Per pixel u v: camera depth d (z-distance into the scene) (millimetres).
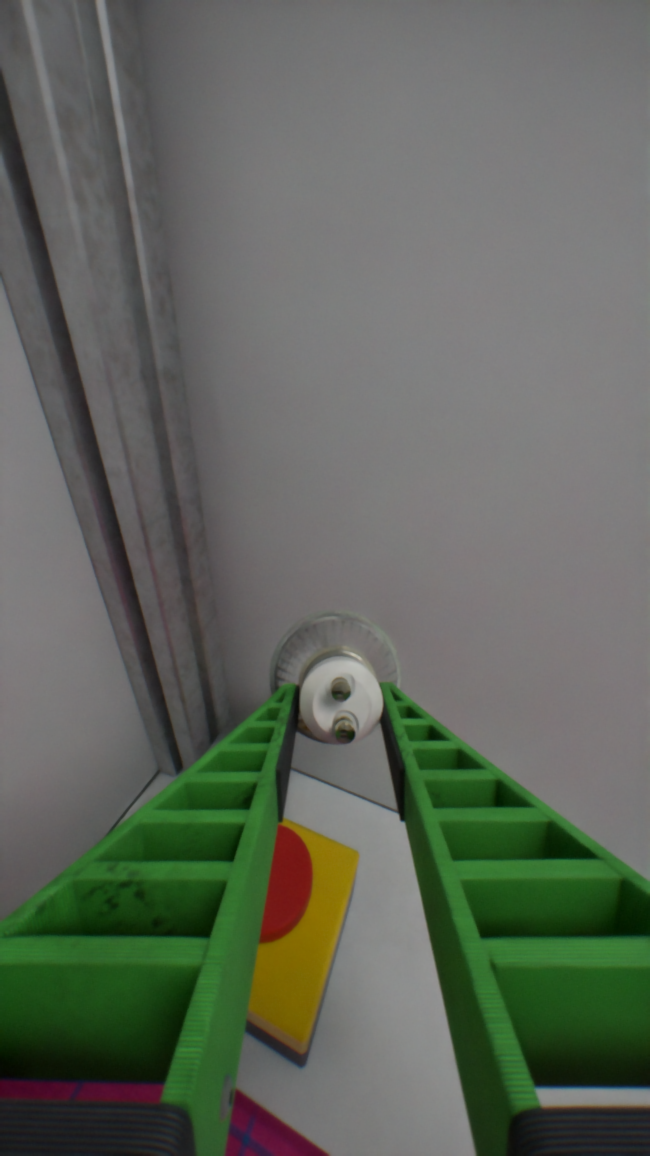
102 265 122
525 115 97
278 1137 153
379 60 102
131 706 239
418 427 141
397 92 103
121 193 127
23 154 117
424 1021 181
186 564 201
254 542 196
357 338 135
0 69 108
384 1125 156
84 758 213
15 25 94
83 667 199
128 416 144
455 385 131
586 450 126
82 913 55
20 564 158
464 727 203
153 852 66
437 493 150
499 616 165
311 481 168
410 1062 171
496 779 74
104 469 168
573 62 90
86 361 134
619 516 131
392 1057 172
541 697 177
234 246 136
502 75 95
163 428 165
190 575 204
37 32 94
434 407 136
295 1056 158
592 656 158
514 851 64
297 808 262
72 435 153
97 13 107
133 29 115
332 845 195
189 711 228
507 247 110
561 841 61
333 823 255
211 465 184
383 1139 154
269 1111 158
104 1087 161
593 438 124
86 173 112
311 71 107
